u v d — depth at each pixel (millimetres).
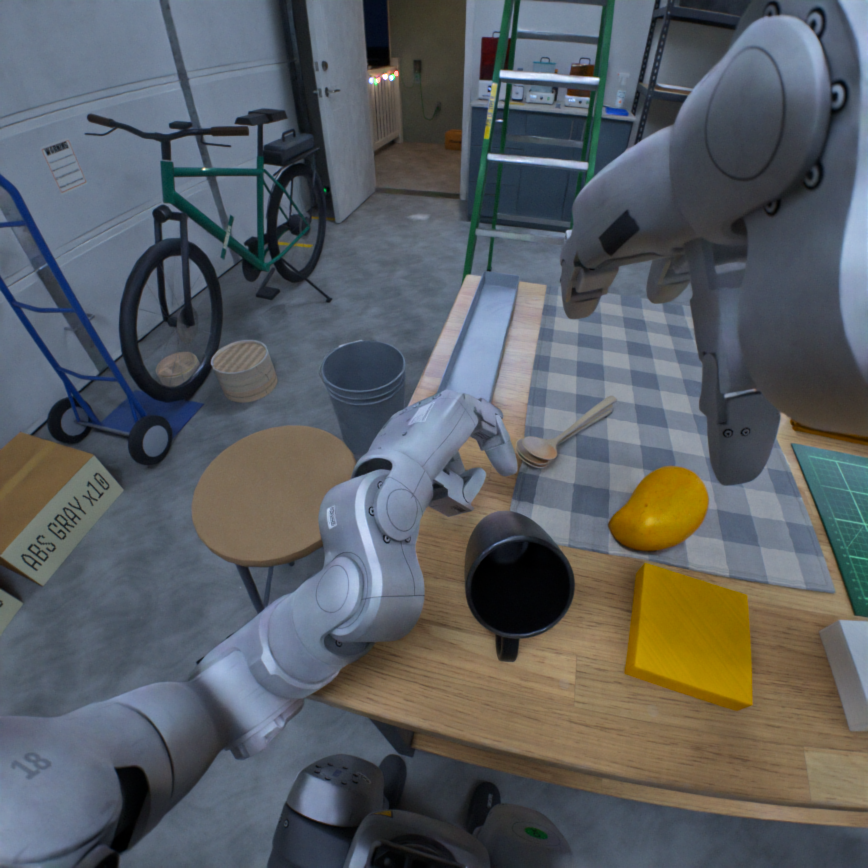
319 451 865
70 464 1327
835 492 467
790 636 357
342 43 2776
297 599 247
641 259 176
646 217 136
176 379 1899
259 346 1895
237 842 838
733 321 132
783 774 281
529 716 319
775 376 90
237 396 1831
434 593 390
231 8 2184
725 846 826
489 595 356
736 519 445
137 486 1526
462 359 637
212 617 1203
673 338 693
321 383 1954
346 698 326
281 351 2127
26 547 1163
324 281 2658
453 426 310
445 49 4745
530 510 454
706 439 529
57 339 1729
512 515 355
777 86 67
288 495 790
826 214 69
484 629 367
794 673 334
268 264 2175
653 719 315
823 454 510
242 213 2769
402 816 365
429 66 4914
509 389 593
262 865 811
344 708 337
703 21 2486
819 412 85
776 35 64
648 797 753
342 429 1590
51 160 1513
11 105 1297
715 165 91
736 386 135
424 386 595
